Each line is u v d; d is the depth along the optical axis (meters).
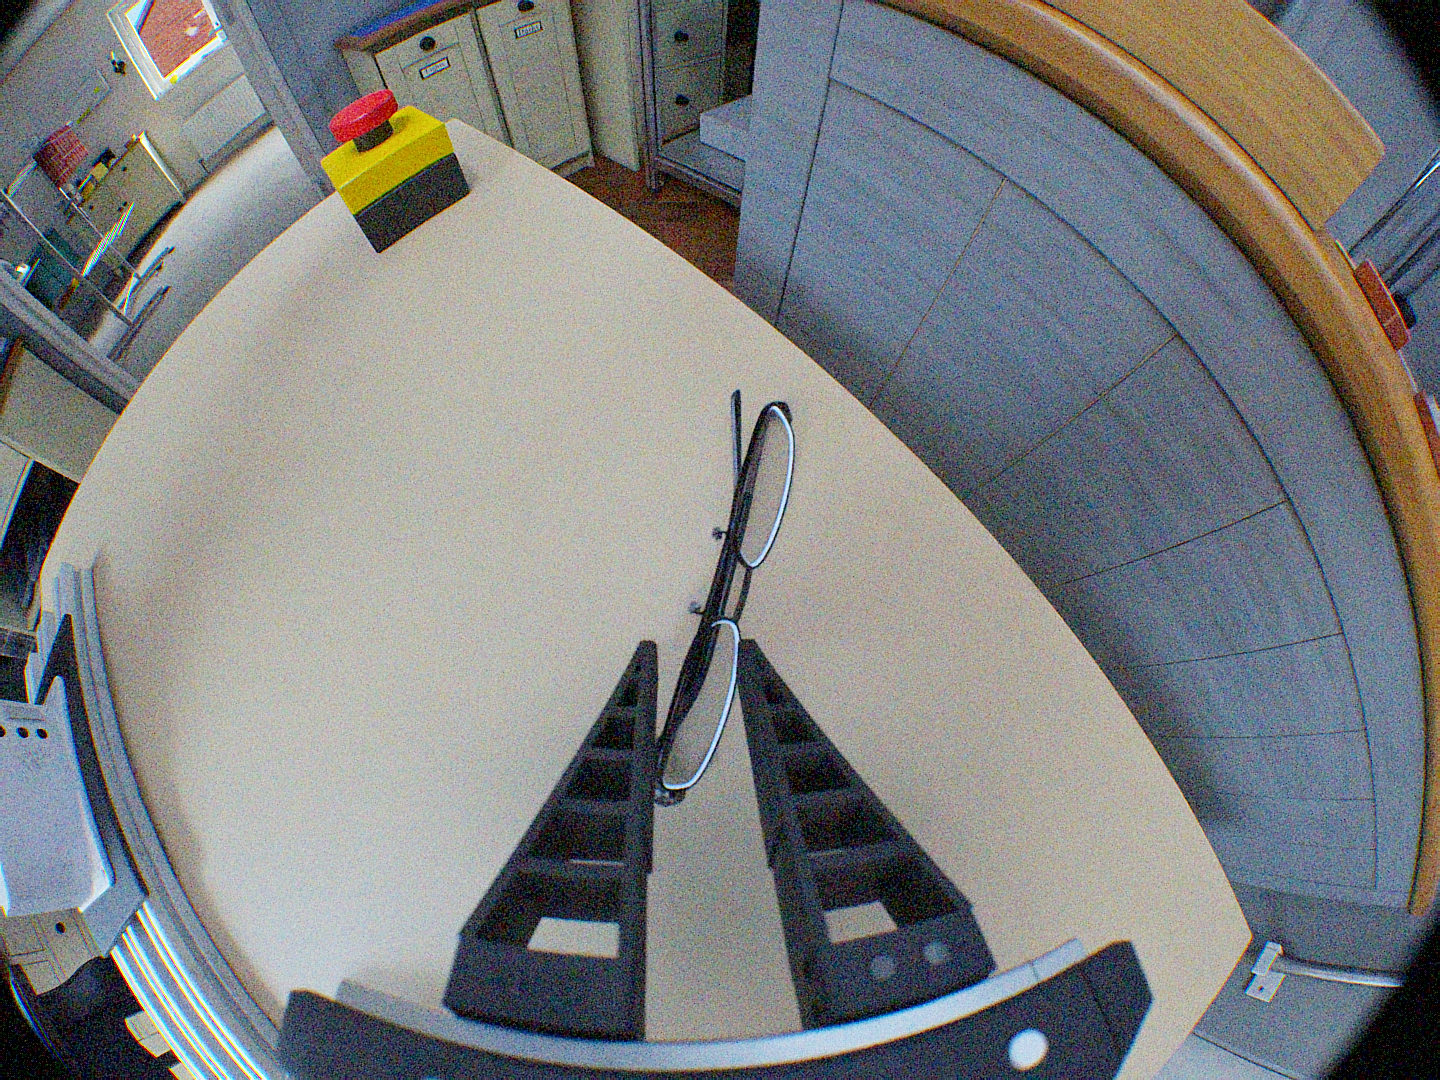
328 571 0.153
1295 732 0.108
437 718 0.139
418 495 0.164
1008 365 0.197
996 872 0.122
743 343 0.187
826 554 0.160
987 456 0.251
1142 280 0.112
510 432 0.173
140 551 0.150
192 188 1.750
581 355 0.184
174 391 0.185
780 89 0.170
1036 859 0.122
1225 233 0.071
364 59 0.556
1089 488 0.197
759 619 0.153
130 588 0.142
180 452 0.170
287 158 1.586
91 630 0.123
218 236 1.379
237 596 0.147
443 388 0.179
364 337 0.190
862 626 0.153
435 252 0.207
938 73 0.115
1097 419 0.170
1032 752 0.137
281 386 0.182
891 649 0.150
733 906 0.122
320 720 0.135
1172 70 0.051
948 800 0.133
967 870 0.123
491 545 0.159
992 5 0.075
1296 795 0.105
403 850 0.122
